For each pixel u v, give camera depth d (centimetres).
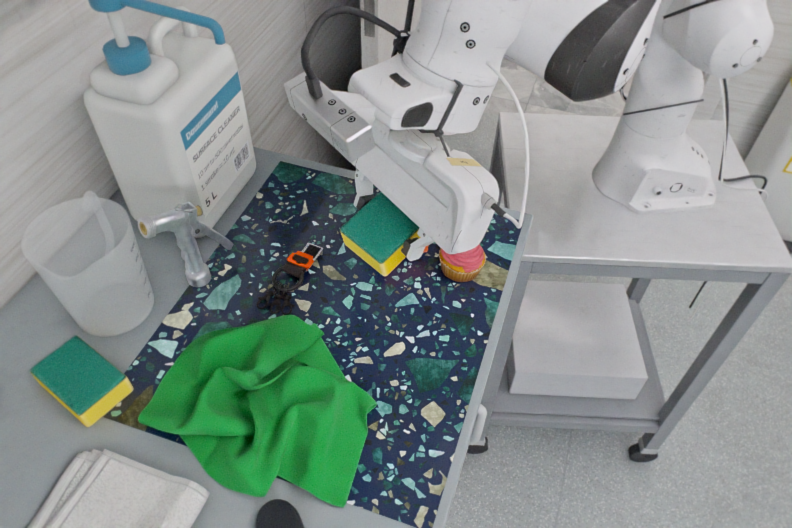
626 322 157.5
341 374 78.7
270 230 95.1
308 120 51.9
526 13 52.4
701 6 87.6
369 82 53.1
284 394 75.3
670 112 102.8
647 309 200.9
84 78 88.4
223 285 87.9
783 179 202.3
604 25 52.6
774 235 111.9
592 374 147.3
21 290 86.8
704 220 114.0
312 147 175.0
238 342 78.5
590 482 163.2
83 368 75.1
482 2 49.3
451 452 72.4
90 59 88.6
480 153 251.0
